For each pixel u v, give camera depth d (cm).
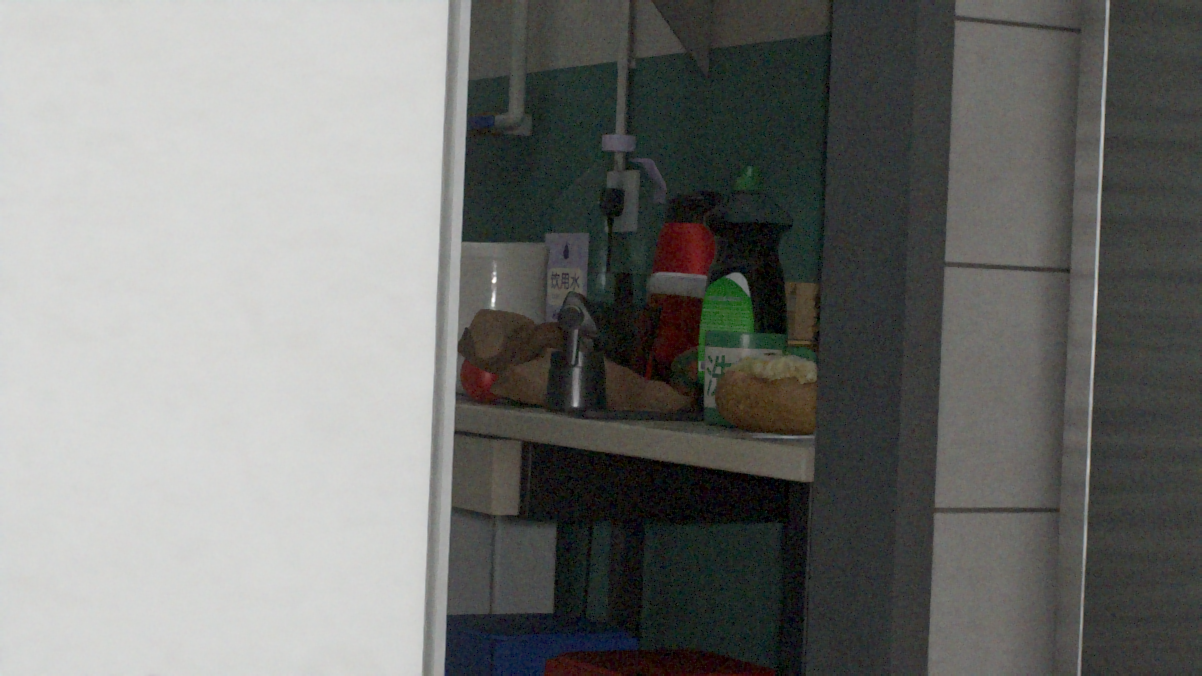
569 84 391.4
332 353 50.6
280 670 50.3
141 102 48.7
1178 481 221.9
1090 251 218.0
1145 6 218.7
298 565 50.4
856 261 221.1
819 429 225.3
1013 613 220.9
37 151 47.9
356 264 50.8
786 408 249.2
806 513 233.1
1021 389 220.5
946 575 217.6
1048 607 222.5
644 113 370.6
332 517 50.7
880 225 218.0
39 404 48.0
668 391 301.3
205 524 49.5
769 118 340.9
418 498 51.5
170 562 49.2
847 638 220.6
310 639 50.6
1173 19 220.1
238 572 49.9
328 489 50.6
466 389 300.6
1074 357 219.4
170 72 49.0
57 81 48.0
